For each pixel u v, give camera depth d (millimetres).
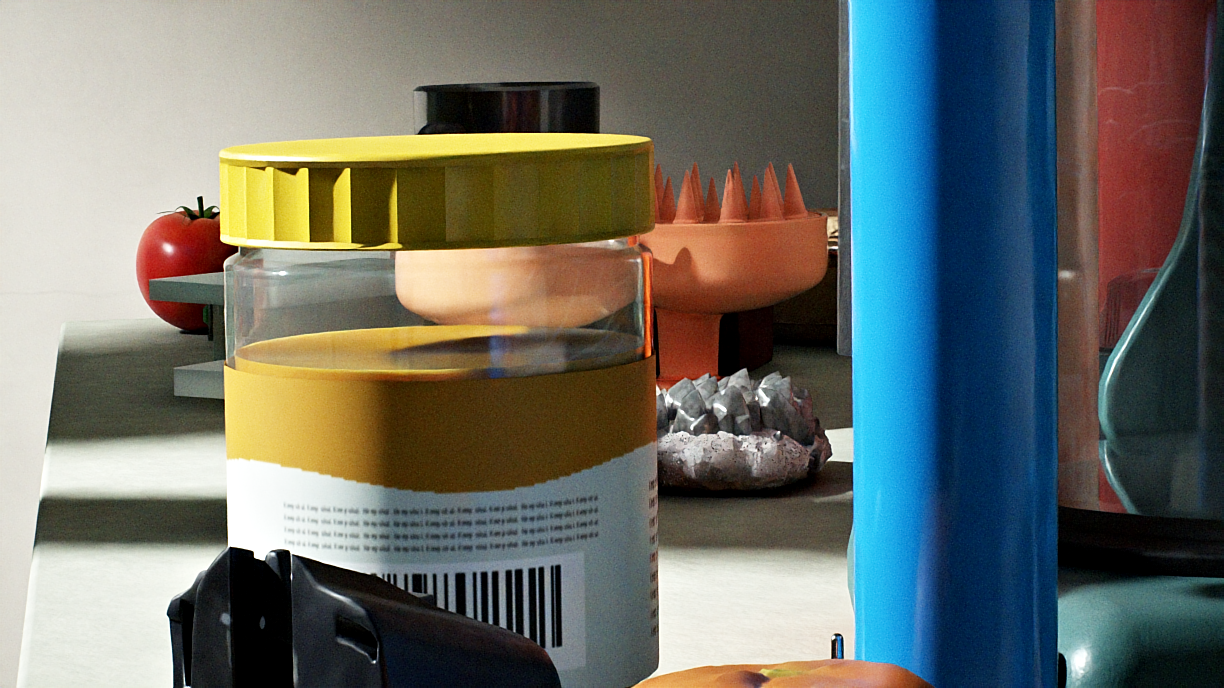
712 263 1130
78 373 1300
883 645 454
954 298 446
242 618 487
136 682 694
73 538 888
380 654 467
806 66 1597
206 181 1552
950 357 446
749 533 877
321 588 473
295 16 1554
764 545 857
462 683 480
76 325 1503
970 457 447
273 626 488
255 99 1553
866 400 455
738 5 1589
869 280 453
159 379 1273
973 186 445
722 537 872
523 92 1318
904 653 452
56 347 1545
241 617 487
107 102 1542
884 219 450
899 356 449
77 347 1403
